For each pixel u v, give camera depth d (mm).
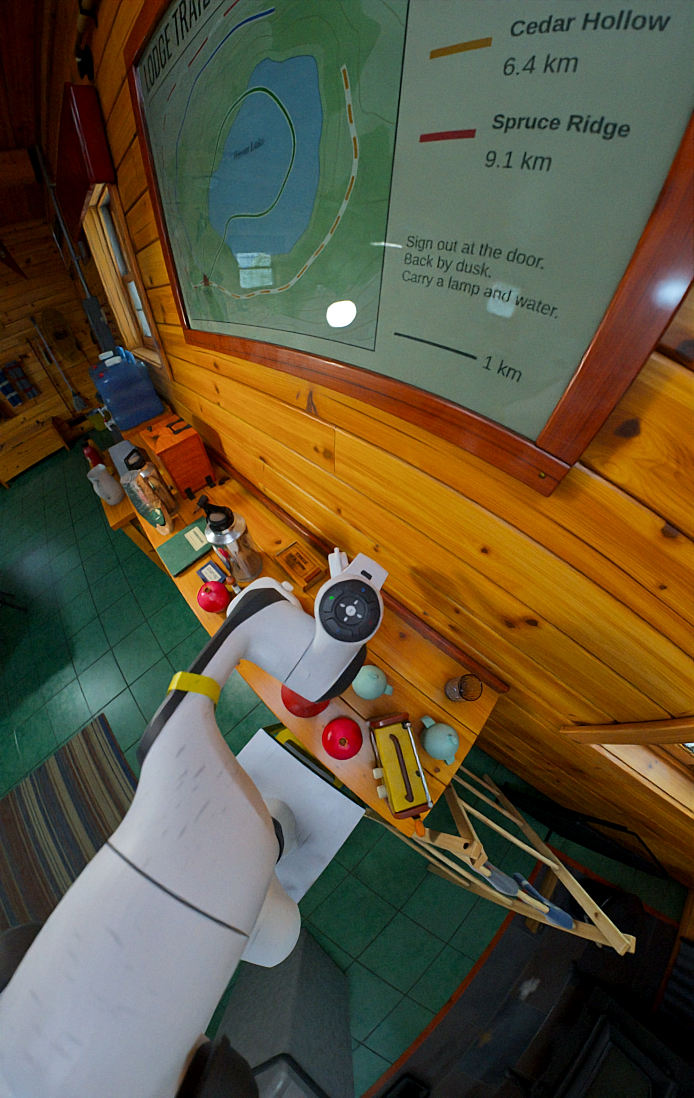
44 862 502
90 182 307
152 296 642
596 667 344
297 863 412
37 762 801
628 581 244
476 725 554
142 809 97
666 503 177
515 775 1017
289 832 435
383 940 546
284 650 282
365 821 910
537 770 794
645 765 374
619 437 185
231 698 1242
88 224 658
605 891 483
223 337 491
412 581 610
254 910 77
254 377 546
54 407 2408
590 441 194
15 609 1325
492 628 504
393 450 411
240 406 679
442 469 368
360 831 879
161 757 128
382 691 536
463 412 273
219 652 232
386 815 428
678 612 205
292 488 760
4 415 1872
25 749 819
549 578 335
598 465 214
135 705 1134
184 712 164
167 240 393
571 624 344
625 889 521
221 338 498
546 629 389
